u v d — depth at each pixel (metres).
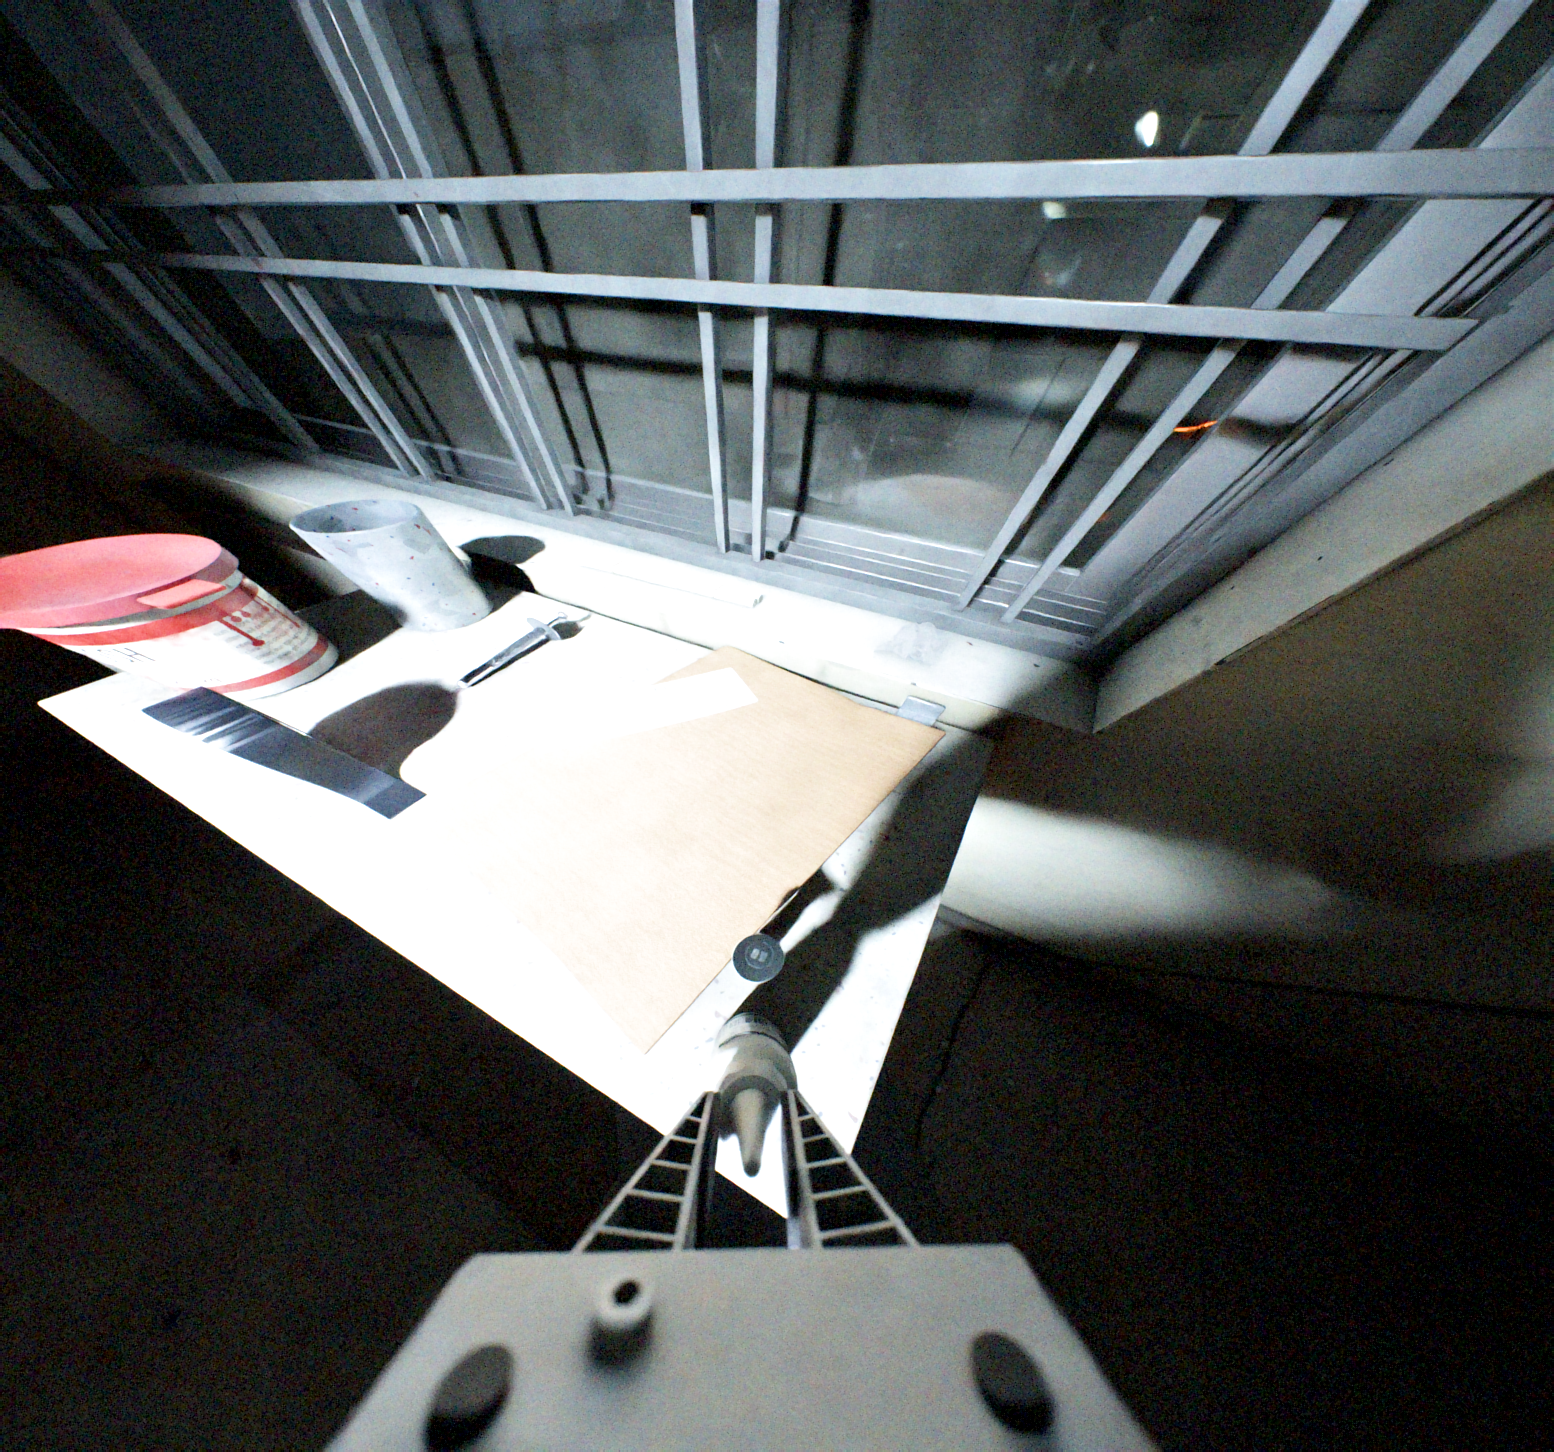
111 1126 0.626
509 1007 0.183
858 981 0.196
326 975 0.770
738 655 0.360
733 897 0.208
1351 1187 0.632
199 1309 0.520
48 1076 0.662
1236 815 0.286
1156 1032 0.758
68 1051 0.683
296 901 0.857
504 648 0.338
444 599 0.350
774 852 0.226
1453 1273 0.578
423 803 0.252
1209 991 0.594
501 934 0.204
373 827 0.240
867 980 0.196
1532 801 0.197
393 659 0.344
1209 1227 0.599
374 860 0.227
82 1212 0.569
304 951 0.796
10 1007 0.720
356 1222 0.572
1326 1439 0.489
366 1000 0.746
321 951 0.797
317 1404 0.480
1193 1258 0.579
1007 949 0.846
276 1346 0.505
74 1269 0.537
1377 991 0.400
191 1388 0.484
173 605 0.225
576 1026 0.180
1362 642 0.173
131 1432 0.464
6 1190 0.580
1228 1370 0.518
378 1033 0.715
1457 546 0.140
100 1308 0.518
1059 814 0.377
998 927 0.785
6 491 0.837
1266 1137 0.667
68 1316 0.513
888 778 0.260
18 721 0.992
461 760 0.275
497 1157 0.620
